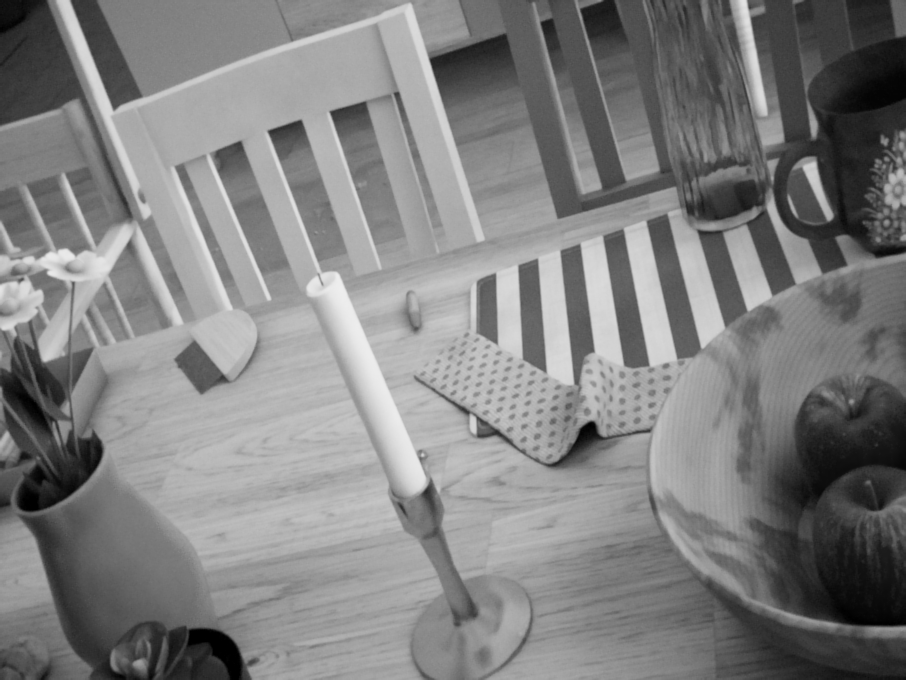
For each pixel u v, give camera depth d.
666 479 0.718
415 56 1.343
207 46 3.469
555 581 0.800
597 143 1.506
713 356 0.778
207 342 1.207
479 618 0.781
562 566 0.808
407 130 3.444
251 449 1.053
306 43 1.372
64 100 4.976
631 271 1.038
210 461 1.063
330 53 1.370
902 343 0.785
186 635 0.725
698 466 0.754
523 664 0.756
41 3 6.577
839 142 0.877
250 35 3.434
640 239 1.071
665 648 0.725
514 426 0.931
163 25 3.452
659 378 0.909
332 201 1.463
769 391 0.793
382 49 1.353
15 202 4.232
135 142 1.441
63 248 3.735
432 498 0.730
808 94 0.898
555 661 0.748
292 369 1.130
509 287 1.091
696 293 0.979
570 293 1.047
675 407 0.754
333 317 0.662
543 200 2.841
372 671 0.799
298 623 0.862
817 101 0.913
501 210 2.880
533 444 0.911
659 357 0.934
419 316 1.106
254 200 3.470
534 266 1.103
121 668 0.699
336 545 0.912
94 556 0.772
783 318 0.792
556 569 0.808
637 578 0.775
